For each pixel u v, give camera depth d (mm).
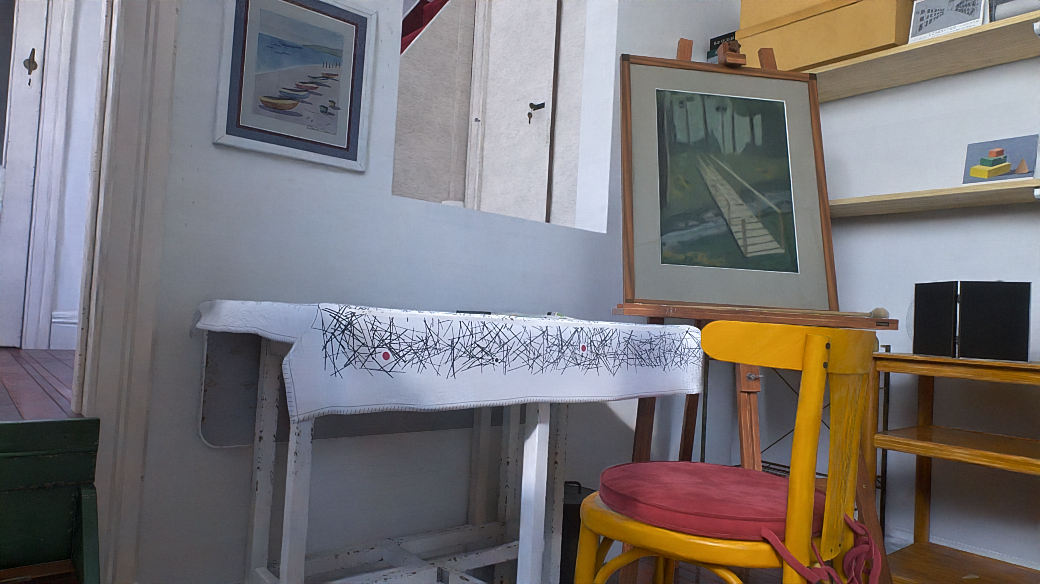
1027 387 1980
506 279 1965
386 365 1018
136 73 1341
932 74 2181
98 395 1307
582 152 2344
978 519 2051
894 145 2305
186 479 1421
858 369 1041
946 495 2119
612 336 1339
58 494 1247
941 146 2195
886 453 2163
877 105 2357
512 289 1979
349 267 1651
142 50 1347
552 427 1683
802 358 982
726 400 2680
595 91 2315
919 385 2048
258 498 1387
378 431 1623
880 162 2336
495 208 2819
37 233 2822
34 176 2866
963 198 1993
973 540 2057
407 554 1518
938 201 2054
